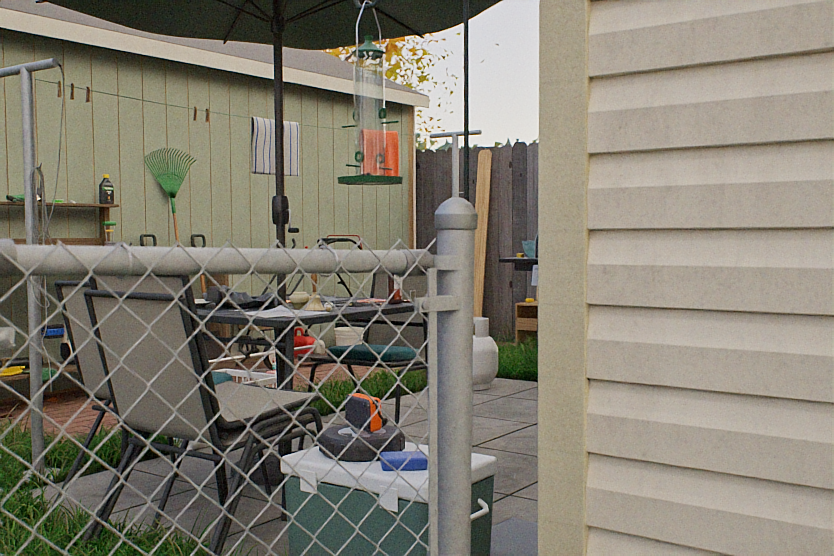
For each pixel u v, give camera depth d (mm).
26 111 3722
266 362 6646
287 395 2923
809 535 1198
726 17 1229
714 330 1265
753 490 1247
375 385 5674
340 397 5255
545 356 1410
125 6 4030
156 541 2807
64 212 5825
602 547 1382
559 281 1389
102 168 6042
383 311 3602
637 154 1325
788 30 1183
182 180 6546
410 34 4604
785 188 1194
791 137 1187
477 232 8413
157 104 6388
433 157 8800
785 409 1218
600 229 1364
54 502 3326
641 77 1315
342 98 7989
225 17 4398
